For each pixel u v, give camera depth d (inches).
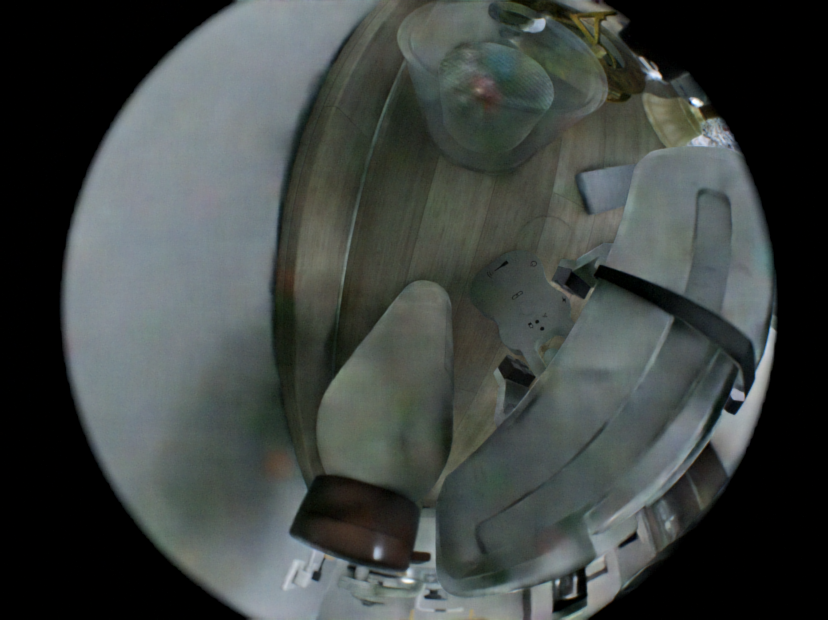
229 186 2.28
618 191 4.16
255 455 4.20
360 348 2.72
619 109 3.16
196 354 2.40
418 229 5.81
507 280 5.02
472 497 2.66
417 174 5.32
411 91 4.41
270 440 5.06
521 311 4.48
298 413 5.57
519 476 2.19
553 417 2.31
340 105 3.01
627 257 2.04
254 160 2.52
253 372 4.16
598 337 2.19
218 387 2.98
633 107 2.83
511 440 2.78
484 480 2.71
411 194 5.52
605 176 4.12
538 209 5.17
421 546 7.60
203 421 2.46
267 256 3.90
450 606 18.61
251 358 4.04
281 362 4.96
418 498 2.02
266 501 4.43
